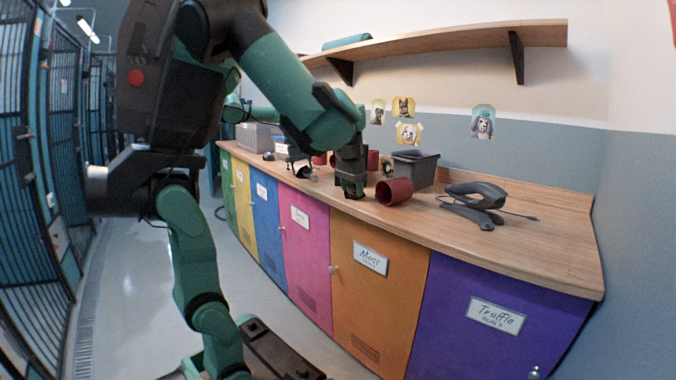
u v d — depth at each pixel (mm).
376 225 668
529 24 567
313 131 435
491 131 897
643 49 269
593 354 220
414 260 623
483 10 854
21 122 428
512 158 847
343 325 893
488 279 481
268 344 807
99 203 297
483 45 840
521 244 500
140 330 752
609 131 561
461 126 984
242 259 1692
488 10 840
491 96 884
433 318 587
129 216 364
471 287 511
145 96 344
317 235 936
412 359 646
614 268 299
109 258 1183
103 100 2024
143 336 726
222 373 507
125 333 681
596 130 624
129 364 528
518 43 678
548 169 754
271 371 684
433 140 1081
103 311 726
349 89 1423
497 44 799
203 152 4963
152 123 361
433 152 1003
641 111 299
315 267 979
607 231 415
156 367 594
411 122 1153
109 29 2425
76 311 598
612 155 500
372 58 1261
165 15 341
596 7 554
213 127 490
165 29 325
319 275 965
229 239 1951
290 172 1089
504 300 452
